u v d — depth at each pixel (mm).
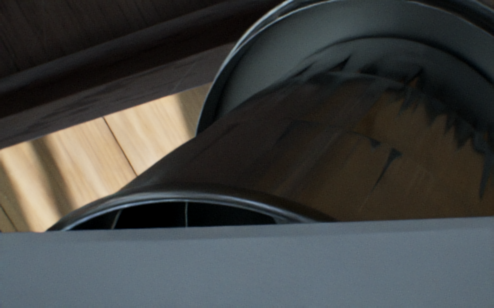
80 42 428
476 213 155
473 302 83
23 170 1389
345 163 143
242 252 93
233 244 94
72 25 424
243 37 211
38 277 90
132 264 91
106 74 418
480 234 94
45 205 1414
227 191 127
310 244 94
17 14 424
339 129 153
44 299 86
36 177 1392
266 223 221
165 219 188
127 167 1368
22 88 437
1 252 94
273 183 134
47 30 426
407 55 192
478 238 94
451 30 199
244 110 169
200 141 154
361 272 89
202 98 1303
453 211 147
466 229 95
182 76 405
